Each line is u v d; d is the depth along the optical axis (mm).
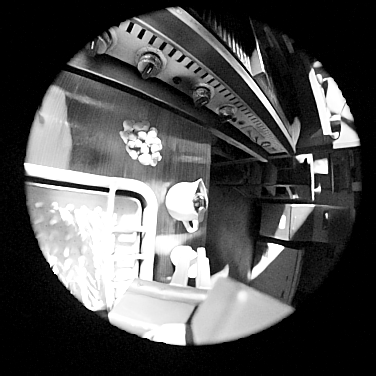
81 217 207
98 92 261
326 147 689
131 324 60
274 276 1890
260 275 2079
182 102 433
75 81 224
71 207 189
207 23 254
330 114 673
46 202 169
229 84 310
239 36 377
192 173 448
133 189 246
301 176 1169
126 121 242
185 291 98
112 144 288
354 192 1613
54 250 159
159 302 82
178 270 142
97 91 260
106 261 206
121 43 225
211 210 1535
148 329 59
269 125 491
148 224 261
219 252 1610
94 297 197
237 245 1906
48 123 195
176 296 91
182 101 434
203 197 346
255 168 1820
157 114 369
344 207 1438
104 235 231
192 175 448
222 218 1669
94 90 255
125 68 302
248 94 351
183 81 358
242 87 327
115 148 292
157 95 370
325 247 1834
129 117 315
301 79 822
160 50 255
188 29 189
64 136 218
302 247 1791
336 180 1883
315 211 1767
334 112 652
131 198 253
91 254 210
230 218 1789
